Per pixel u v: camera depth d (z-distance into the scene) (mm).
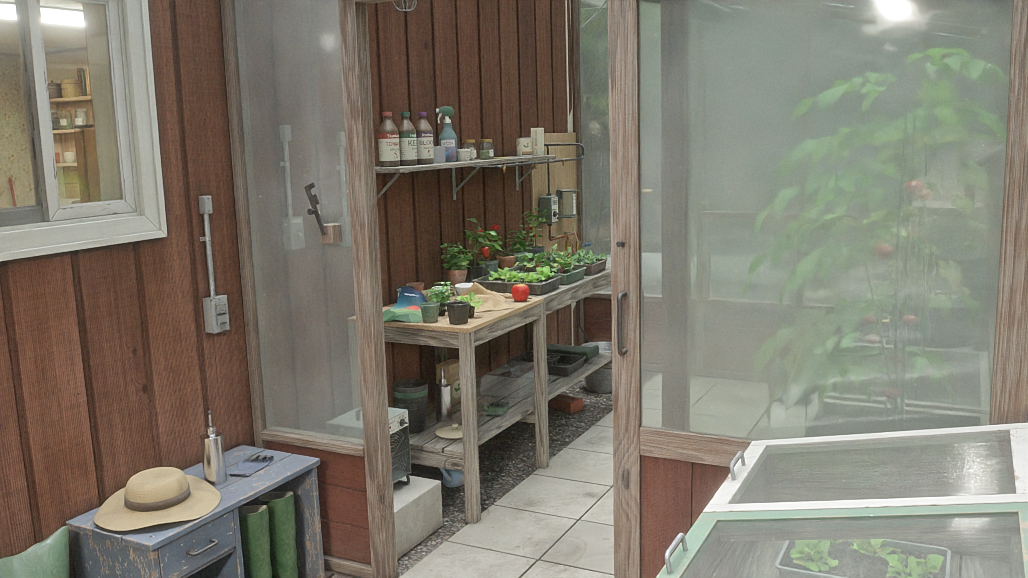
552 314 5575
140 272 2794
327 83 3540
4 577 2264
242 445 3189
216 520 2635
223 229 3086
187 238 2945
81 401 2613
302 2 3382
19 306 2421
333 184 3609
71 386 2580
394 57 3935
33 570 2328
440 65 4274
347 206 3698
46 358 2503
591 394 5300
